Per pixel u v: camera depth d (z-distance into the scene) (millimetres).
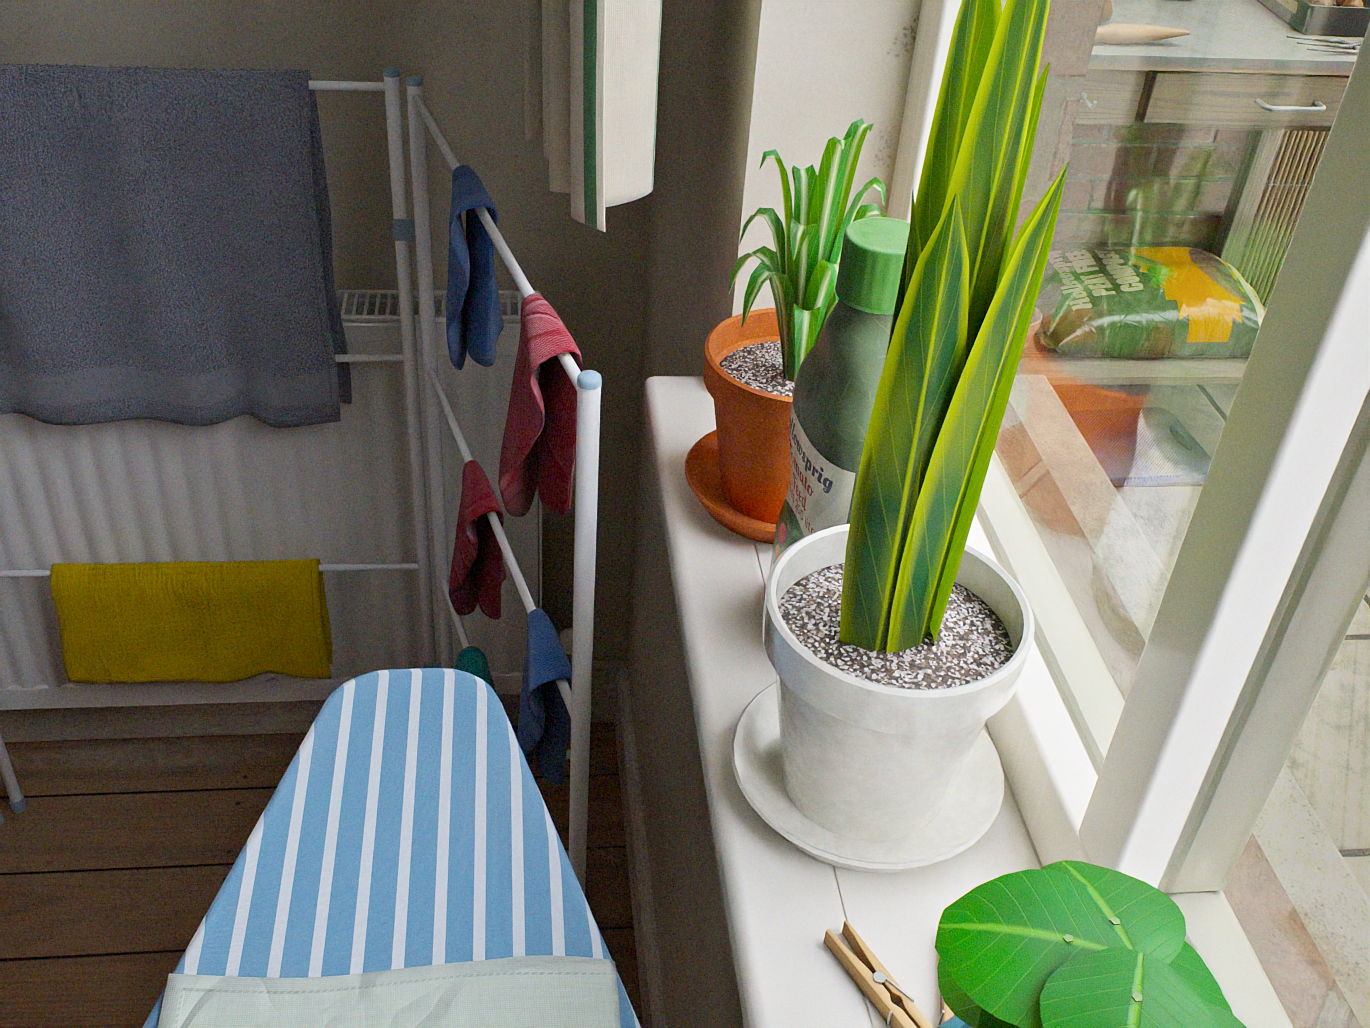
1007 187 532
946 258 530
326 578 1754
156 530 1681
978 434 592
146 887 1798
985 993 413
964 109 546
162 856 1839
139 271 1391
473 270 1181
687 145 1253
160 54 1436
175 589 1666
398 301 1570
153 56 1436
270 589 1685
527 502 1113
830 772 677
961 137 552
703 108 1148
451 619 1818
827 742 663
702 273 1169
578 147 912
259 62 1452
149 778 1947
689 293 1256
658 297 1517
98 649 1705
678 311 1339
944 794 702
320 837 809
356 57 1459
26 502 1636
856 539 631
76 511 1657
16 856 1825
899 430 586
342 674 1861
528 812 834
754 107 921
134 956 1714
